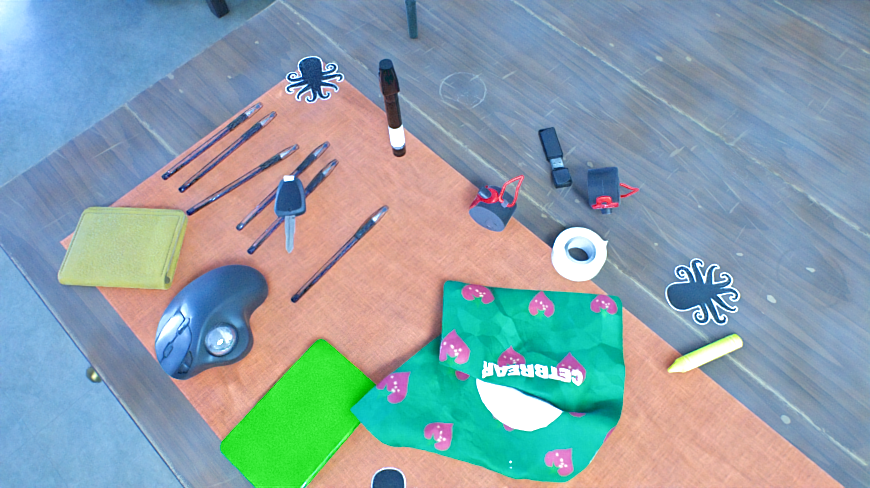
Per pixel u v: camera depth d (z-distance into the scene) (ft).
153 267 2.085
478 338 1.909
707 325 2.020
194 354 1.901
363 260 2.150
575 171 2.298
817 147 2.319
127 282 2.074
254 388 1.959
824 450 1.840
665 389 1.927
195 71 2.560
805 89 2.442
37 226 2.247
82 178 2.336
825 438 1.855
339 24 2.659
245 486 1.833
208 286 1.975
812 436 1.858
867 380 1.929
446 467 1.839
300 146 2.373
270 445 1.856
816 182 2.252
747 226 2.178
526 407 1.817
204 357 1.919
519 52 2.564
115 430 4.409
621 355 1.965
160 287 2.075
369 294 2.093
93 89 5.823
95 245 2.131
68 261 2.105
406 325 2.040
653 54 2.542
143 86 5.826
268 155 2.358
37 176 2.344
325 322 2.052
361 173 2.311
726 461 1.829
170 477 4.258
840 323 2.013
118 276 2.075
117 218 2.187
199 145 2.386
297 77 2.525
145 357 2.017
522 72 2.516
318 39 2.623
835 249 2.131
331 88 2.497
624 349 1.987
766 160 2.299
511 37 2.603
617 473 1.821
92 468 4.298
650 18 2.632
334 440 1.858
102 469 4.293
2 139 5.586
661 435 1.866
